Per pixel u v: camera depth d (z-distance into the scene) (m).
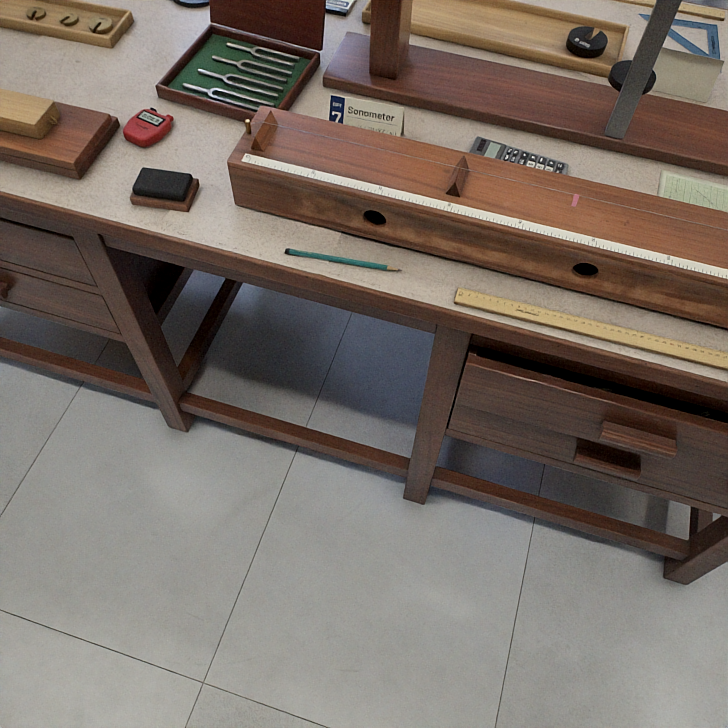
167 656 1.443
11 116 1.034
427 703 1.407
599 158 1.112
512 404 1.082
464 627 1.487
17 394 1.762
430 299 0.953
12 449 1.682
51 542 1.564
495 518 1.618
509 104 1.144
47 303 1.357
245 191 0.999
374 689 1.419
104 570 1.533
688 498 1.220
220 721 1.381
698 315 0.927
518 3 1.303
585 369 1.005
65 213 1.027
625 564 1.568
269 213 1.031
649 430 1.025
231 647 1.455
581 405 1.025
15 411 1.736
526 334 0.929
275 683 1.420
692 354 0.908
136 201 1.025
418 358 1.849
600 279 0.927
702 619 1.508
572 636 1.483
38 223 1.132
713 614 1.514
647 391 1.097
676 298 0.913
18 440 1.695
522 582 1.542
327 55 1.238
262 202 1.008
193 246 0.997
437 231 0.947
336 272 0.974
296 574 1.539
